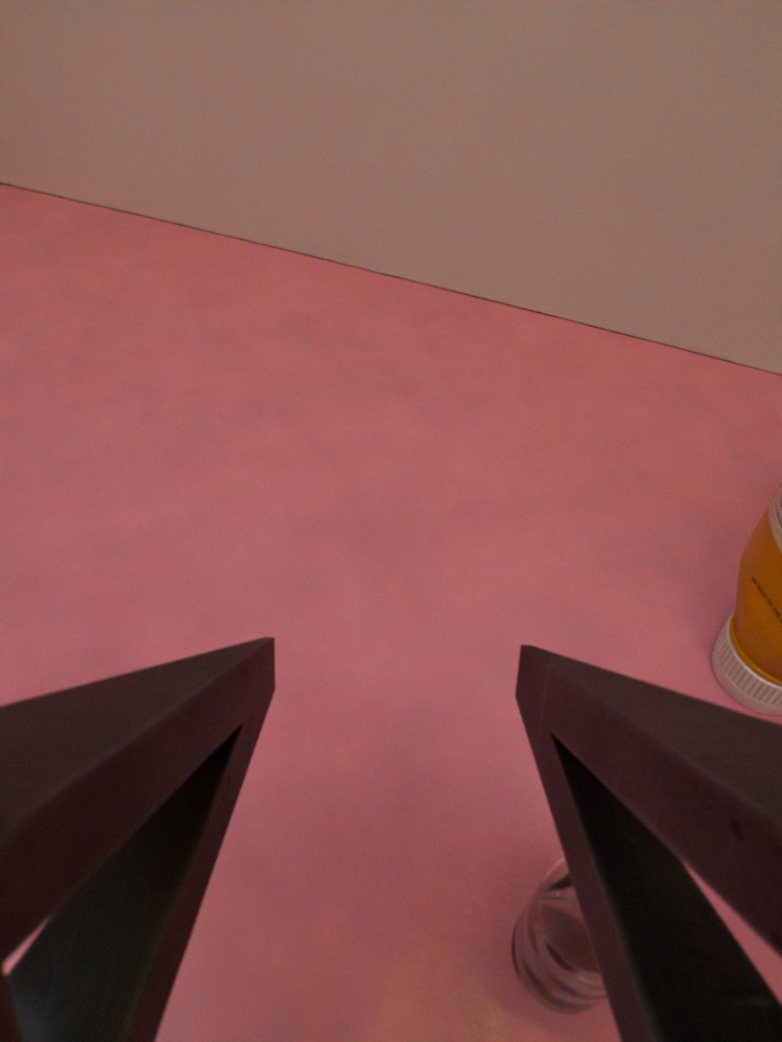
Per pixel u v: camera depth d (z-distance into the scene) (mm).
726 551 413
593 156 472
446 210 539
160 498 429
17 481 435
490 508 430
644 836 93
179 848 89
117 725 72
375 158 532
